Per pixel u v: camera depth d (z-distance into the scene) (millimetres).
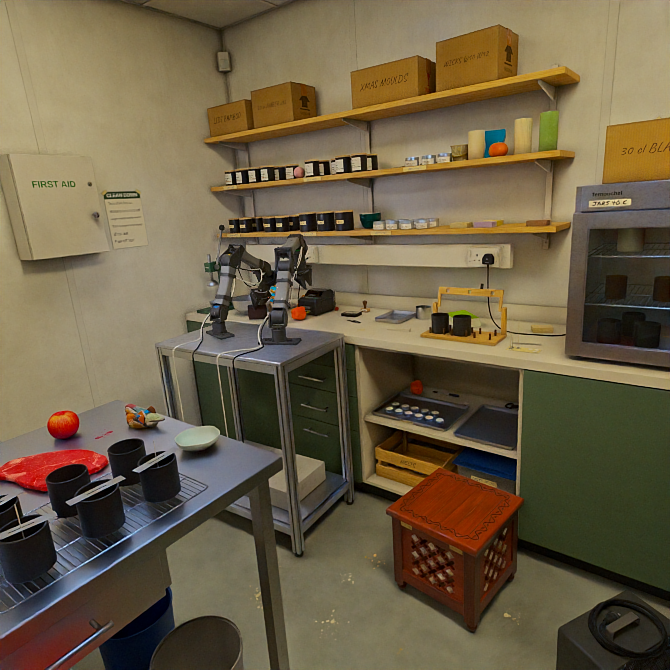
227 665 1518
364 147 2706
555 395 1833
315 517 2269
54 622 844
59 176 2300
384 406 2567
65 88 2424
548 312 2325
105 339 2715
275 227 2976
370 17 2503
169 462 1069
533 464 1954
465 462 2289
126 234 2744
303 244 2534
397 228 2475
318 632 1814
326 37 2678
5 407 2361
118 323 2765
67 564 930
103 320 2695
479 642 1733
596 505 1846
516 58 2101
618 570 1860
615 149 1670
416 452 2759
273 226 2966
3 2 2194
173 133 2915
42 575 906
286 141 3016
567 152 1993
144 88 2745
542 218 2252
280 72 2915
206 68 3050
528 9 2084
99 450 1369
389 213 2715
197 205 3100
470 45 2024
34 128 2334
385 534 2310
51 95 2379
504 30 1978
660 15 1841
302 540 2193
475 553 1642
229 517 2515
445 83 2125
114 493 974
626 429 1717
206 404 3214
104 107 2582
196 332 2531
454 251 2328
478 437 2181
